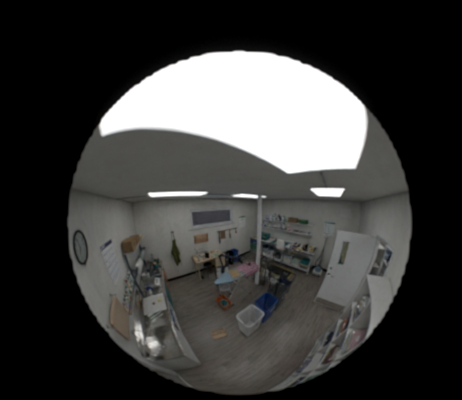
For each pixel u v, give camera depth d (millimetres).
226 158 552
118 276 747
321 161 455
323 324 1141
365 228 1498
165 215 2661
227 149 445
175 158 460
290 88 89
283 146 388
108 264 590
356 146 188
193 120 215
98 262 391
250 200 4938
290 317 1635
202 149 420
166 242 2749
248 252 5311
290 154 457
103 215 635
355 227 2139
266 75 64
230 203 4194
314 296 2063
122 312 379
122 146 180
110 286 467
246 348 1041
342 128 148
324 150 333
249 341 1196
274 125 254
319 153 375
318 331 1027
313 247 3396
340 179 676
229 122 249
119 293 596
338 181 750
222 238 4103
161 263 2440
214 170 757
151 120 147
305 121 197
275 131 287
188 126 238
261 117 221
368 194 849
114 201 960
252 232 5318
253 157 542
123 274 922
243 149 443
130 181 589
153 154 351
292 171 731
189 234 3239
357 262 1165
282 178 985
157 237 2551
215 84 94
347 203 2296
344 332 306
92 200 365
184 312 1777
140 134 183
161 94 72
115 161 237
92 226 380
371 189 593
